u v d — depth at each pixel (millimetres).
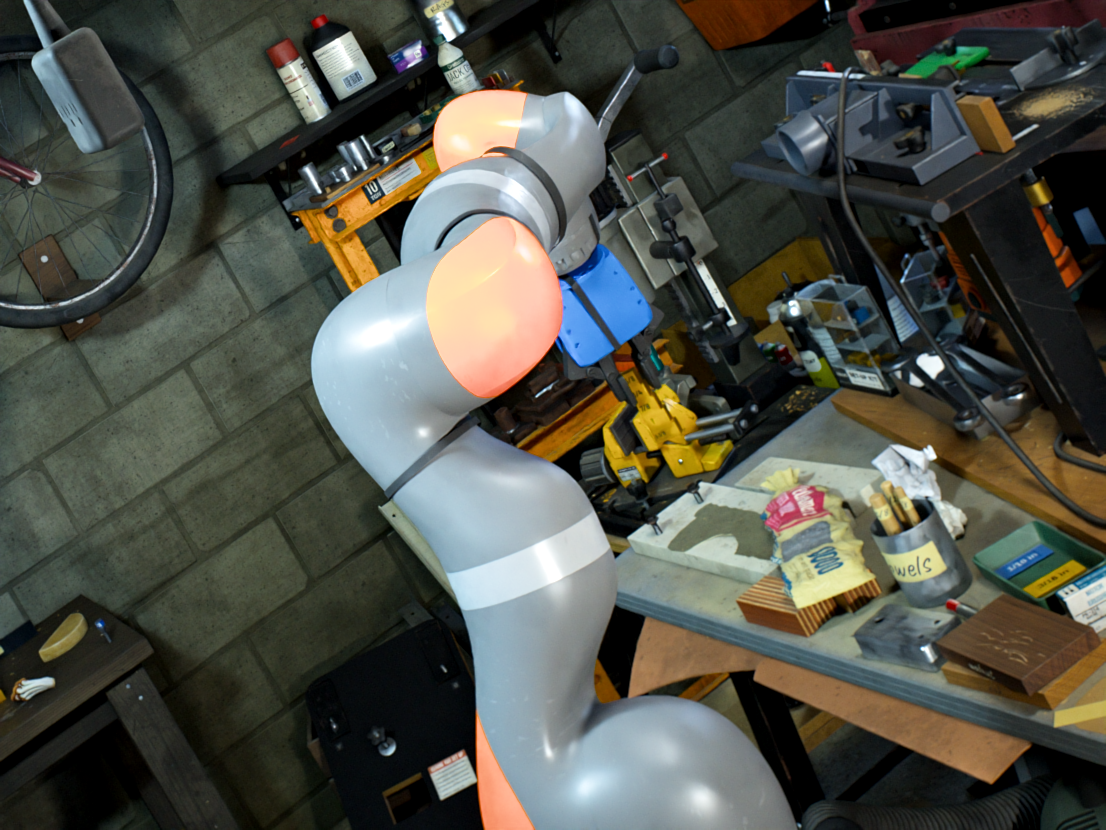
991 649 1822
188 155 4388
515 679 1527
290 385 4418
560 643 1518
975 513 2166
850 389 2635
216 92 4415
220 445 4359
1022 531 2023
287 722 4354
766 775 1508
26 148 4266
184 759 3741
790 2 4600
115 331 4297
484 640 1545
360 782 3976
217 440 4353
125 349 4301
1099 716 1702
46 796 4170
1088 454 2112
